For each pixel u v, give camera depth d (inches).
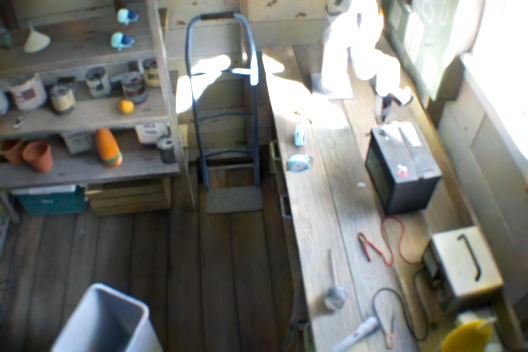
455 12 57.98
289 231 92.83
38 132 83.06
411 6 70.57
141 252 99.32
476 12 57.00
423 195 61.28
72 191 99.48
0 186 93.37
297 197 65.99
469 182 67.56
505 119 52.73
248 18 90.52
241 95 105.75
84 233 102.37
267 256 98.86
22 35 78.57
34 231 102.37
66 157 99.02
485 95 56.83
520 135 50.85
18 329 85.61
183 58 96.09
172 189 111.03
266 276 95.65
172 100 81.84
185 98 104.45
